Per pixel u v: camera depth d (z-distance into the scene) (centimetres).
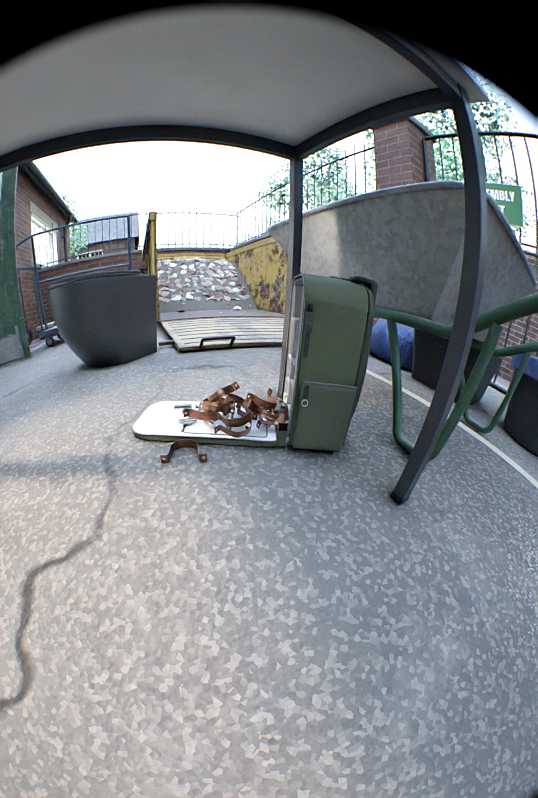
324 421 44.2
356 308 33.2
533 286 27.1
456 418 36.4
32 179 146.6
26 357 154.8
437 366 87.3
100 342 92.2
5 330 134.6
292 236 44.6
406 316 43.1
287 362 56.4
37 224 233.8
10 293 120.1
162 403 64.8
